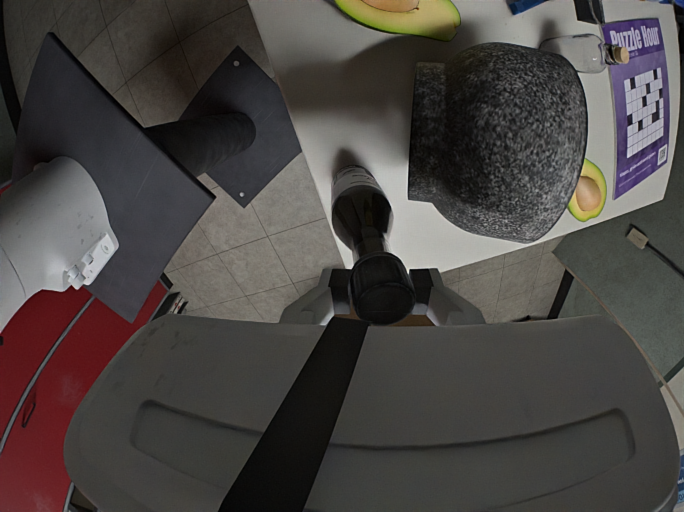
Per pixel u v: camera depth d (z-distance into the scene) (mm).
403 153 234
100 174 199
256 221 1056
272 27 156
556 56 86
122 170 202
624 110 175
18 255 110
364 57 178
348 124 215
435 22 139
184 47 600
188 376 62
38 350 418
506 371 56
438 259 316
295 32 161
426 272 113
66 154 173
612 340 54
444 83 118
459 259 318
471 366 60
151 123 745
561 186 100
